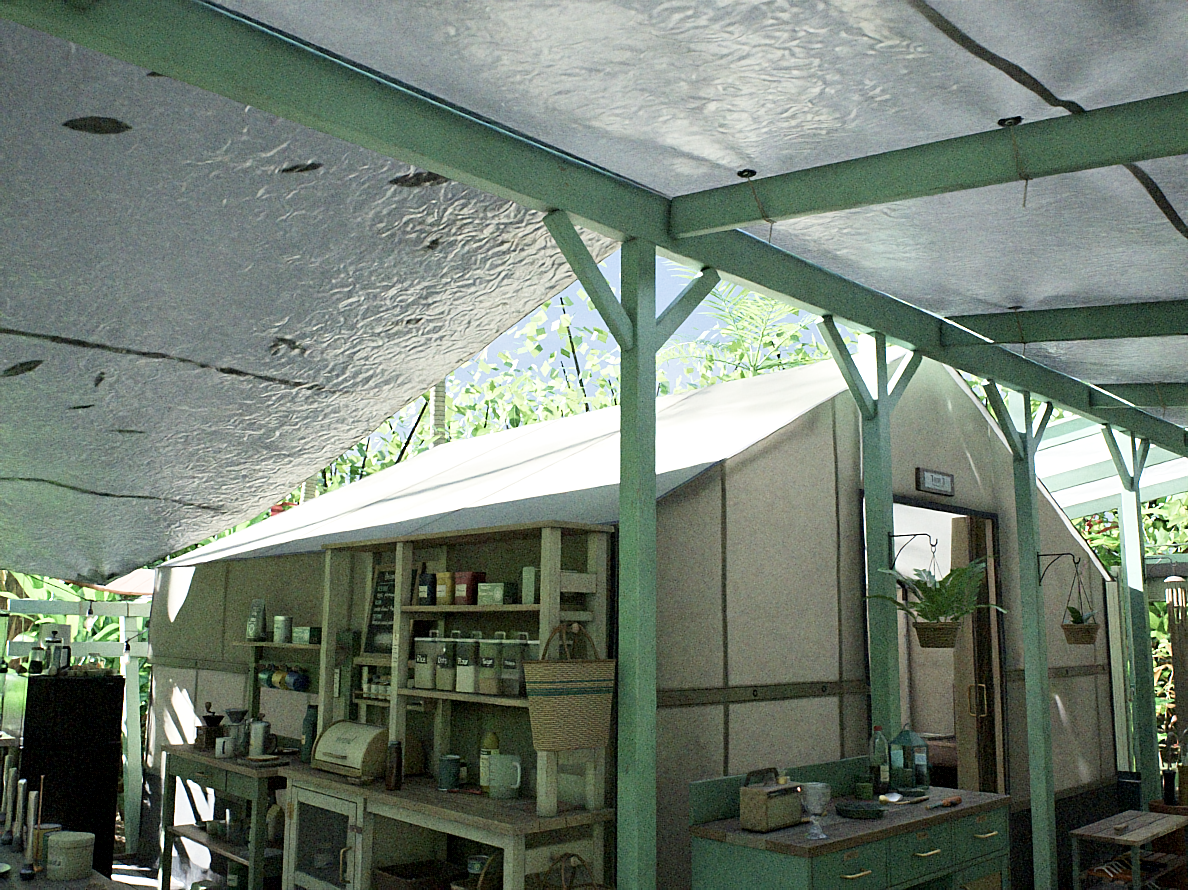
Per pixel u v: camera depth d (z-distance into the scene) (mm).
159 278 3409
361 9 2324
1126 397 5839
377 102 2701
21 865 2638
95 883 2400
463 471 6095
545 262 3758
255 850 3958
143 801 6154
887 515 4246
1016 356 5336
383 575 4228
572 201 3167
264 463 5034
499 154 2980
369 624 4199
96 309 3523
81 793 5216
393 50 2503
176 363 3995
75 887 2440
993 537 5353
